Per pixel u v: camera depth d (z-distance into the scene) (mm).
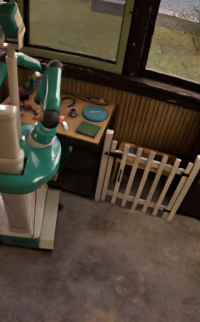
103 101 2378
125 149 1968
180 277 2034
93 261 2066
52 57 2284
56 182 2548
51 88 1548
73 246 2136
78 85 2438
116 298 1879
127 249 2168
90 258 2081
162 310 1839
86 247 2143
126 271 2035
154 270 2060
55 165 1565
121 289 1930
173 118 2397
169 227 2353
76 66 2259
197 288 1976
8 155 1406
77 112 2239
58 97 1549
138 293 1919
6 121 1250
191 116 2330
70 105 2275
